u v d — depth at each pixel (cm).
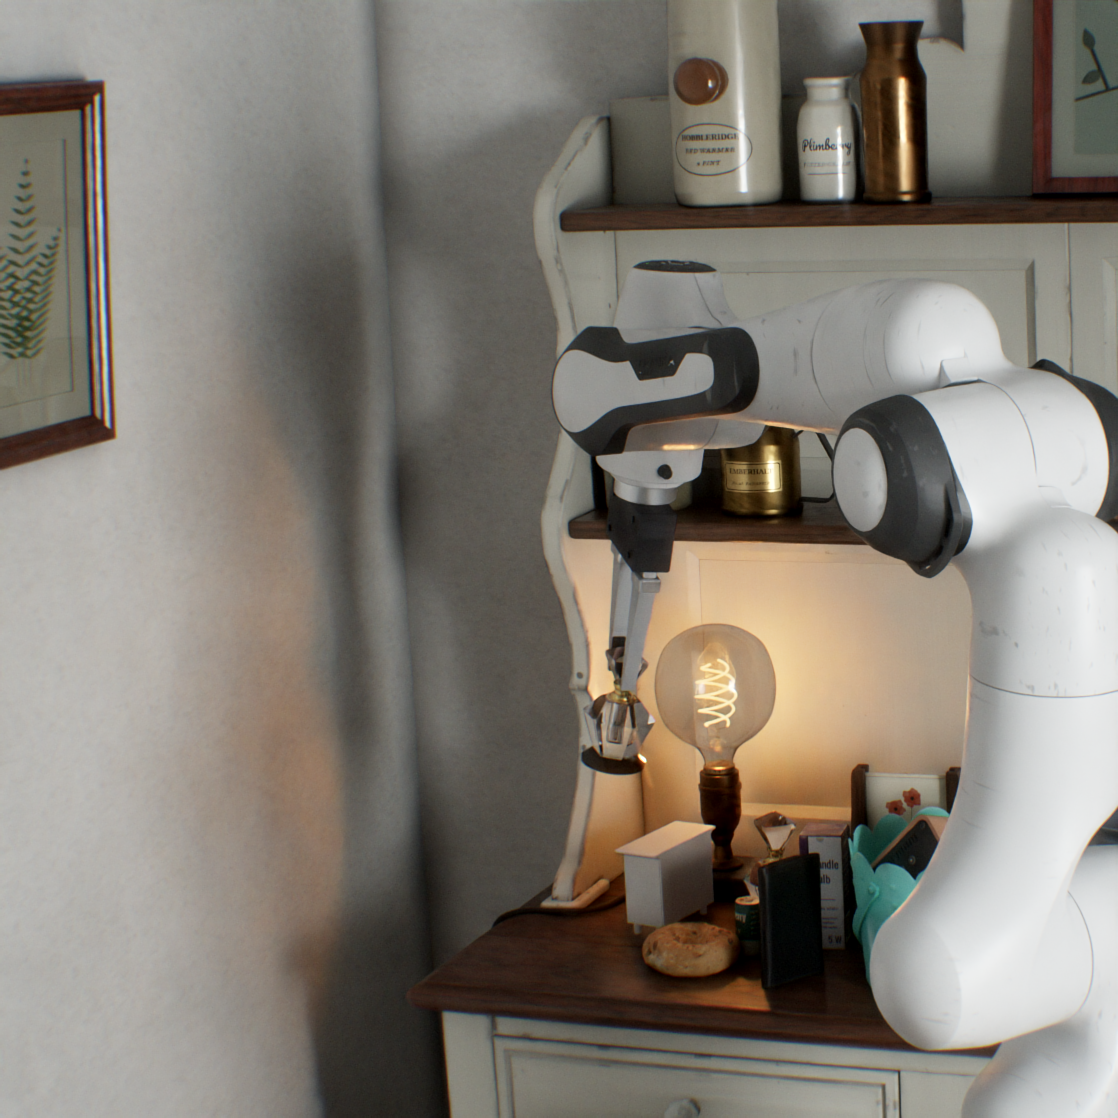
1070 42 236.4
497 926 246.5
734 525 241.4
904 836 224.4
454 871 278.1
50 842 212.3
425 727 276.2
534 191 262.2
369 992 266.8
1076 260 242.3
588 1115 228.6
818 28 250.3
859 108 246.2
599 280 252.8
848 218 234.7
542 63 259.6
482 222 264.5
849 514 174.3
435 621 273.7
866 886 221.9
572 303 246.9
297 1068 252.3
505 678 272.3
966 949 170.0
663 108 252.2
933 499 170.4
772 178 240.7
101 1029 219.3
